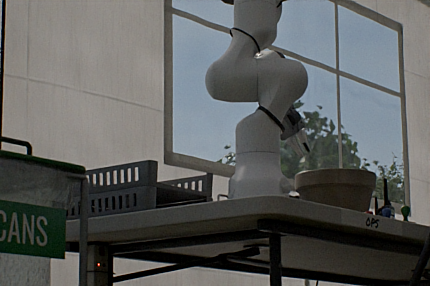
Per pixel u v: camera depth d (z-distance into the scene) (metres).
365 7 4.689
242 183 2.716
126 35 3.514
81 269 2.569
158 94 3.593
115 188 2.884
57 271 3.157
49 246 2.485
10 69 3.122
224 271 3.733
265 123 2.815
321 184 3.422
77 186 2.967
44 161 2.510
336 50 4.472
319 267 3.699
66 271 3.184
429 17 5.137
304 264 3.602
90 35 3.390
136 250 2.964
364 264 3.619
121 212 2.855
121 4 3.515
